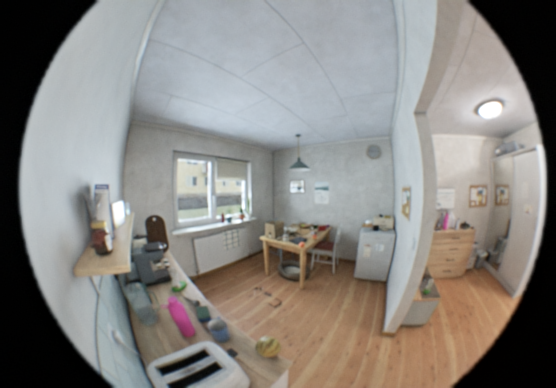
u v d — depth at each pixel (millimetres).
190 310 485
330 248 2266
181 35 405
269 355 283
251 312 1322
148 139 1380
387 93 1000
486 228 779
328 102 1359
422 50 261
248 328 1055
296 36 568
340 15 365
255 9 358
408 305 670
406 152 1158
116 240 286
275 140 2742
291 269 2361
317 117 1743
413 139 866
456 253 1006
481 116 503
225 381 109
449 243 1126
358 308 1245
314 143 2919
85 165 192
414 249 785
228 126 1961
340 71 861
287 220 3381
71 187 108
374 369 363
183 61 630
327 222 2823
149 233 956
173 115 1360
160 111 1187
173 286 606
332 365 544
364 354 571
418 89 508
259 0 300
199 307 502
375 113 1439
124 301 296
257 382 170
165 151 1613
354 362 516
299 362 628
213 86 1018
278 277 2168
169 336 272
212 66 769
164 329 297
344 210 2628
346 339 821
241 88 1113
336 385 319
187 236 1870
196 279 1840
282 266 2330
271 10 373
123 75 318
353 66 775
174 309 321
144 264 555
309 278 2105
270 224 2157
